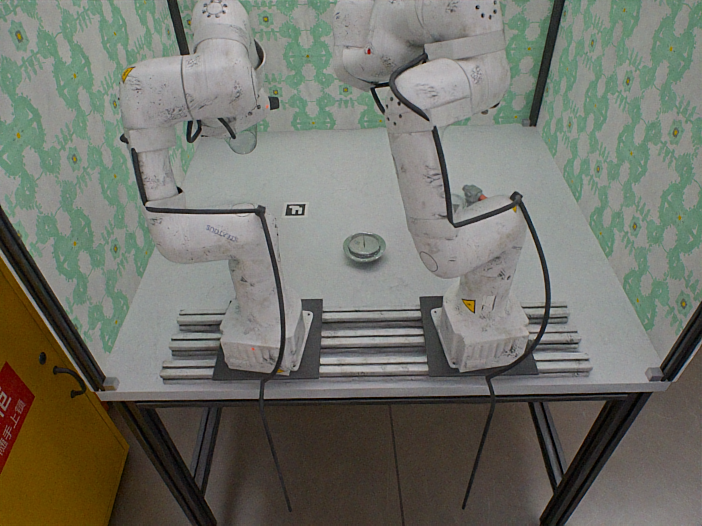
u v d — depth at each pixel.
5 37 0.677
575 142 1.221
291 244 1.149
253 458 1.567
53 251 0.776
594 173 1.125
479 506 1.437
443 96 0.590
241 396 0.890
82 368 0.837
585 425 1.603
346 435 1.611
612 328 0.942
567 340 0.894
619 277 1.026
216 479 1.523
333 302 1.016
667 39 0.843
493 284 0.765
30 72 0.729
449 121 0.596
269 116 1.496
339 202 1.257
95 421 1.367
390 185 1.302
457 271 0.674
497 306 0.802
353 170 1.358
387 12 0.682
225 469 1.544
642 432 1.578
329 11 1.297
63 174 0.807
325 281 1.060
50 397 1.167
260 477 1.523
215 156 1.437
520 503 1.439
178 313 1.010
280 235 1.174
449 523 1.407
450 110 0.594
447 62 0.608
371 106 1.473
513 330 0.807
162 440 1.046
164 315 1.008
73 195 0.834
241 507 1.460
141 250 1.089
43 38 0.760
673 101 0.832
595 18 1.098
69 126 0.826
